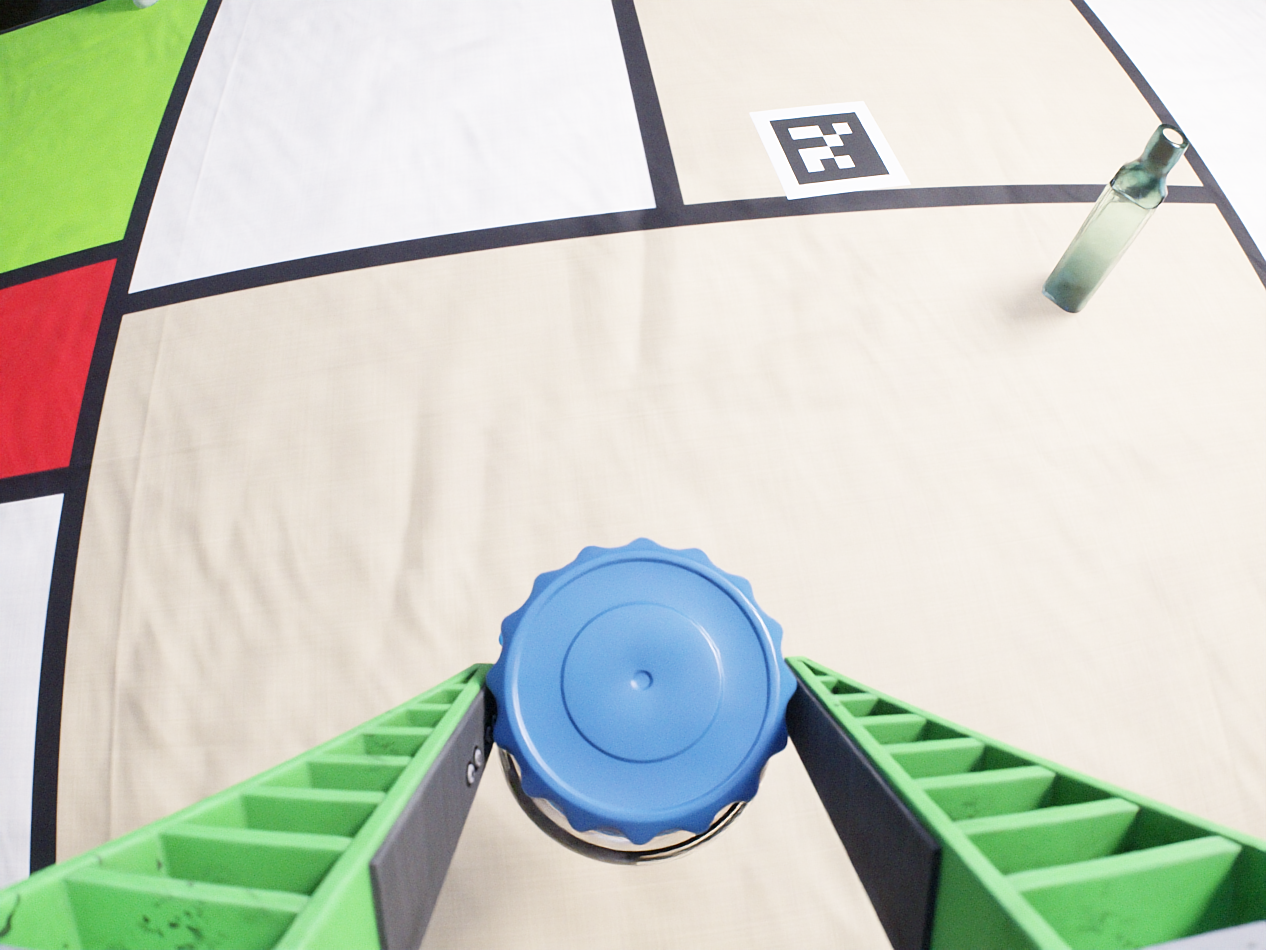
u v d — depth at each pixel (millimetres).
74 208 566
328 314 501
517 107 579
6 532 443
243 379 483
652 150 553
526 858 362
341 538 435
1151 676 384
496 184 544
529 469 449
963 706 385
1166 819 68
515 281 506
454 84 596
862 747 99
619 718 128
